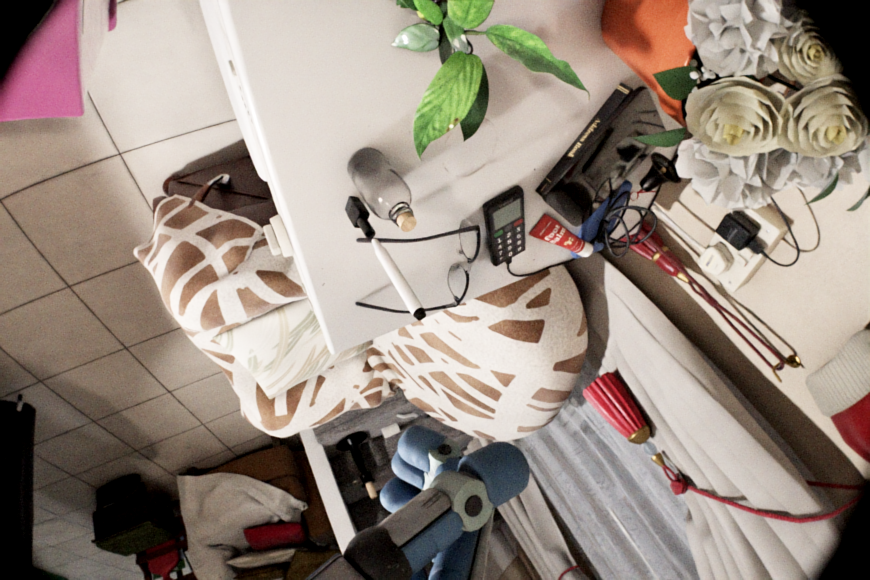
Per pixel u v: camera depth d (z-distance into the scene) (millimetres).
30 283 1126
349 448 2005
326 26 298
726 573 753
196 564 2036
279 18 279
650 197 701
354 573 96
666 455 819
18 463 1165
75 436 1662
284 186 379
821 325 586
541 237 619
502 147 467
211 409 1978
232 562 2090
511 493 120
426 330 998
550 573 1711
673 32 309
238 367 1209
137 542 2030
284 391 1297
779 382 687
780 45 239
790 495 580
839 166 285
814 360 613
